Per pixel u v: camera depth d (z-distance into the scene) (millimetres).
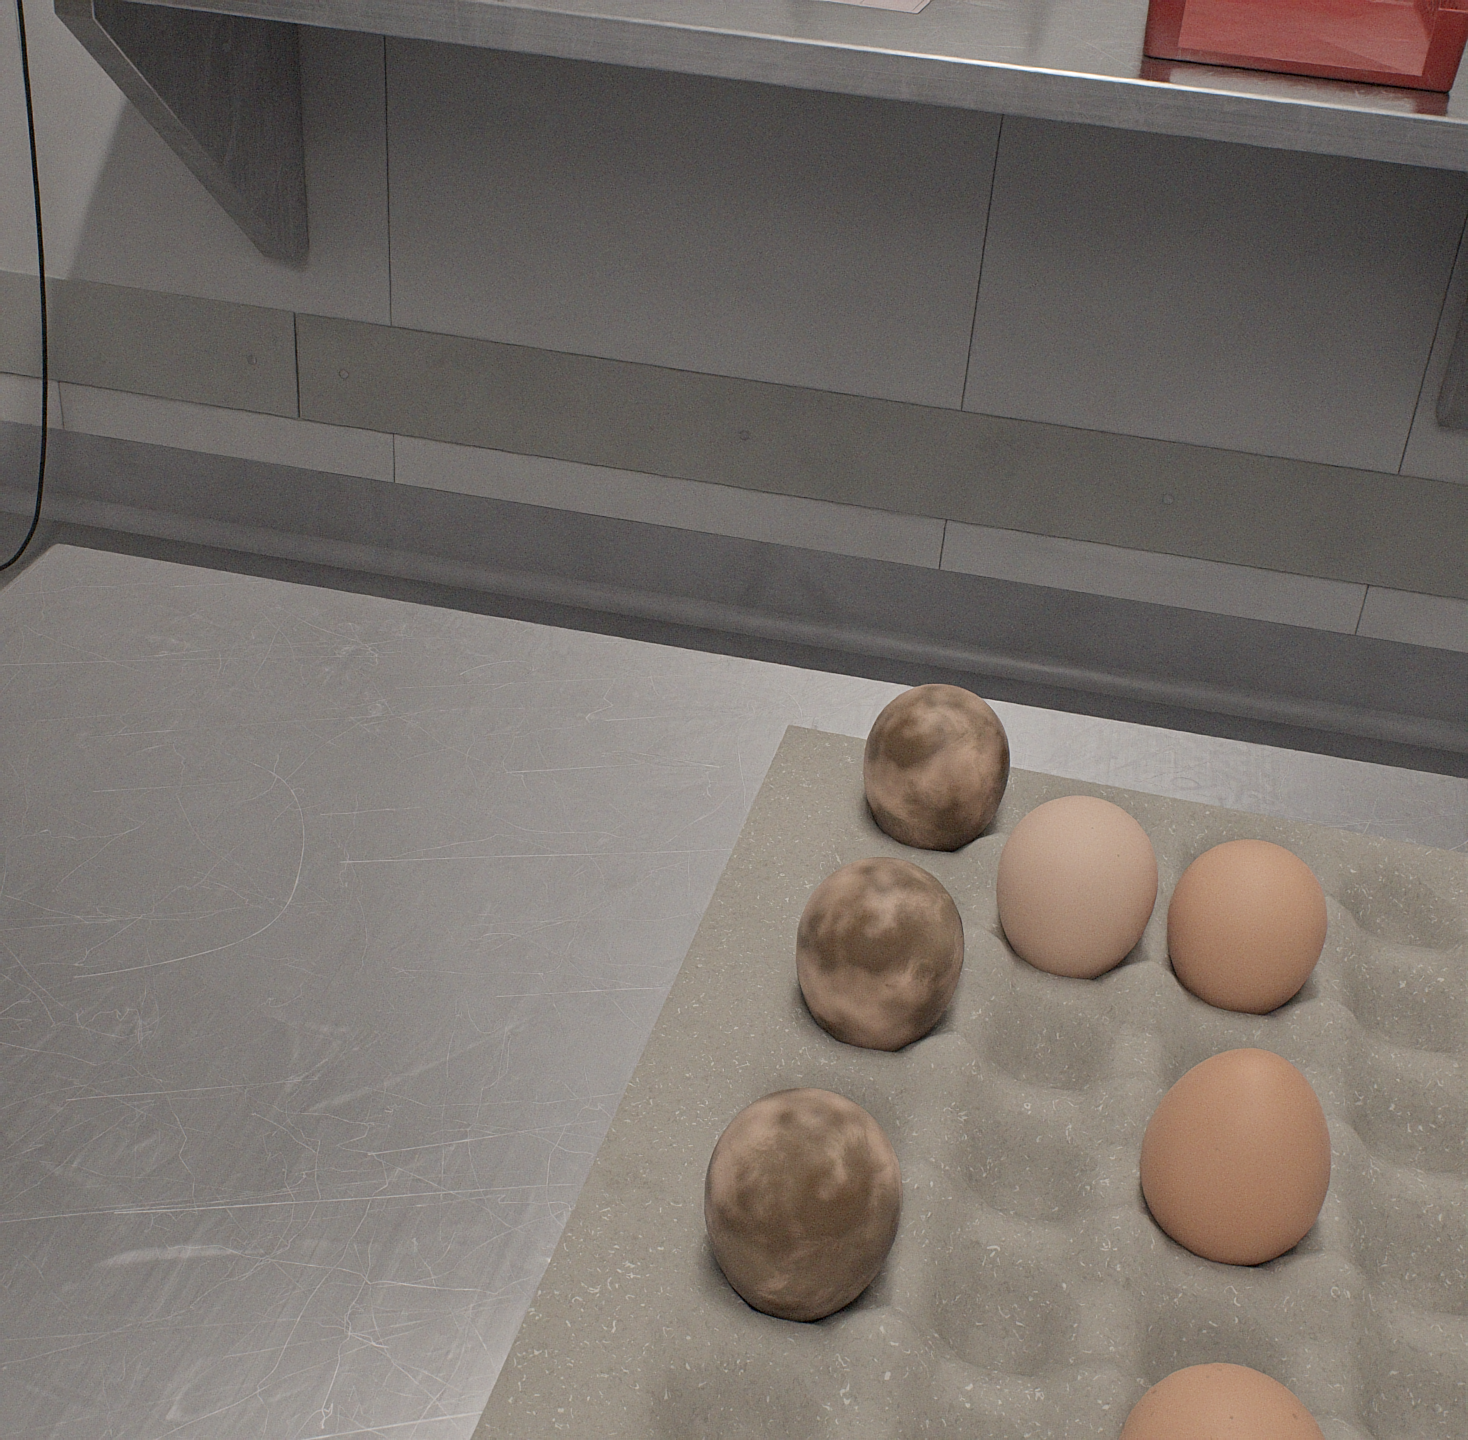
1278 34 1739
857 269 2266
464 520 2532
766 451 2394
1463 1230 486
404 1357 453
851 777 626
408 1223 488
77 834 615
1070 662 2456
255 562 2570
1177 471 2301
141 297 2464
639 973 577
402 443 2499
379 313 2416
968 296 2255
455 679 711
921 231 2229
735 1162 435
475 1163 507
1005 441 2326
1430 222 2113
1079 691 2441
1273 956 536
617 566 2520
